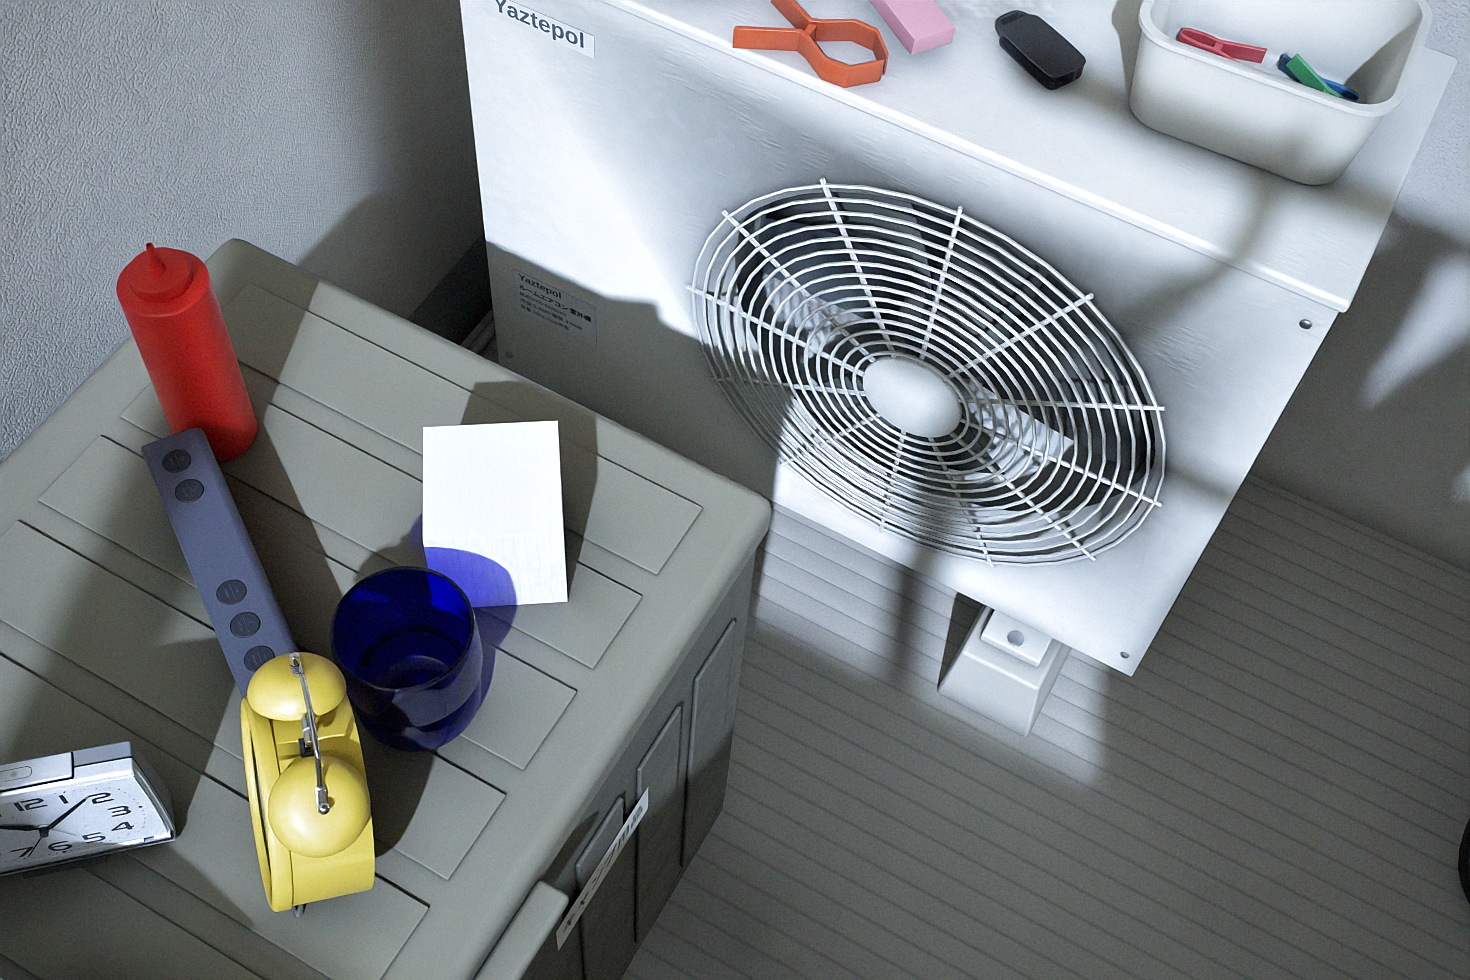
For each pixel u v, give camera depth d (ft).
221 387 3.432
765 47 3.925
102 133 3.870
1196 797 5.299
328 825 2.724
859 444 4.844
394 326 3.869
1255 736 5.433
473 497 3.271
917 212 4.031
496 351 6.173
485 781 3.241
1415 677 5.589
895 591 5.676
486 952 3.098
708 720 4.171
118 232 4.085
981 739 5.375
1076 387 4.551
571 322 5.216
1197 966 4.988
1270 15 3.907
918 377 4.459
